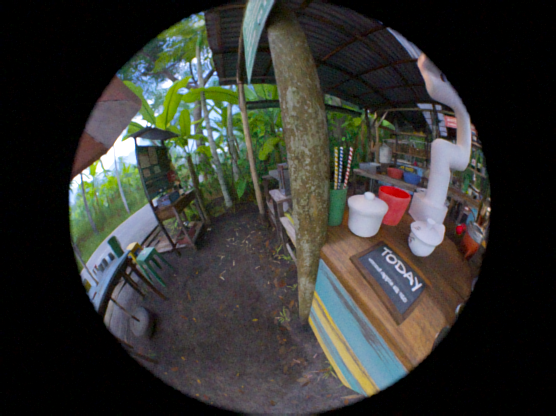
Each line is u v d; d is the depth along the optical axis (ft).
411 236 0.553
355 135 9.469
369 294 0.446
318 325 1.282
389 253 0.612
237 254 4.774
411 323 0.166
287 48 0.286
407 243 0.635
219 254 4.823
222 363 1.044
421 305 0.207
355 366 0.311
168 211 3.905
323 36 1.007
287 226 3.133
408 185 3.532
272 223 6.239
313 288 1.137
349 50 1.338
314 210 0.704
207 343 1.496
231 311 2.550
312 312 1.469
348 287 0.563
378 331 0.273
